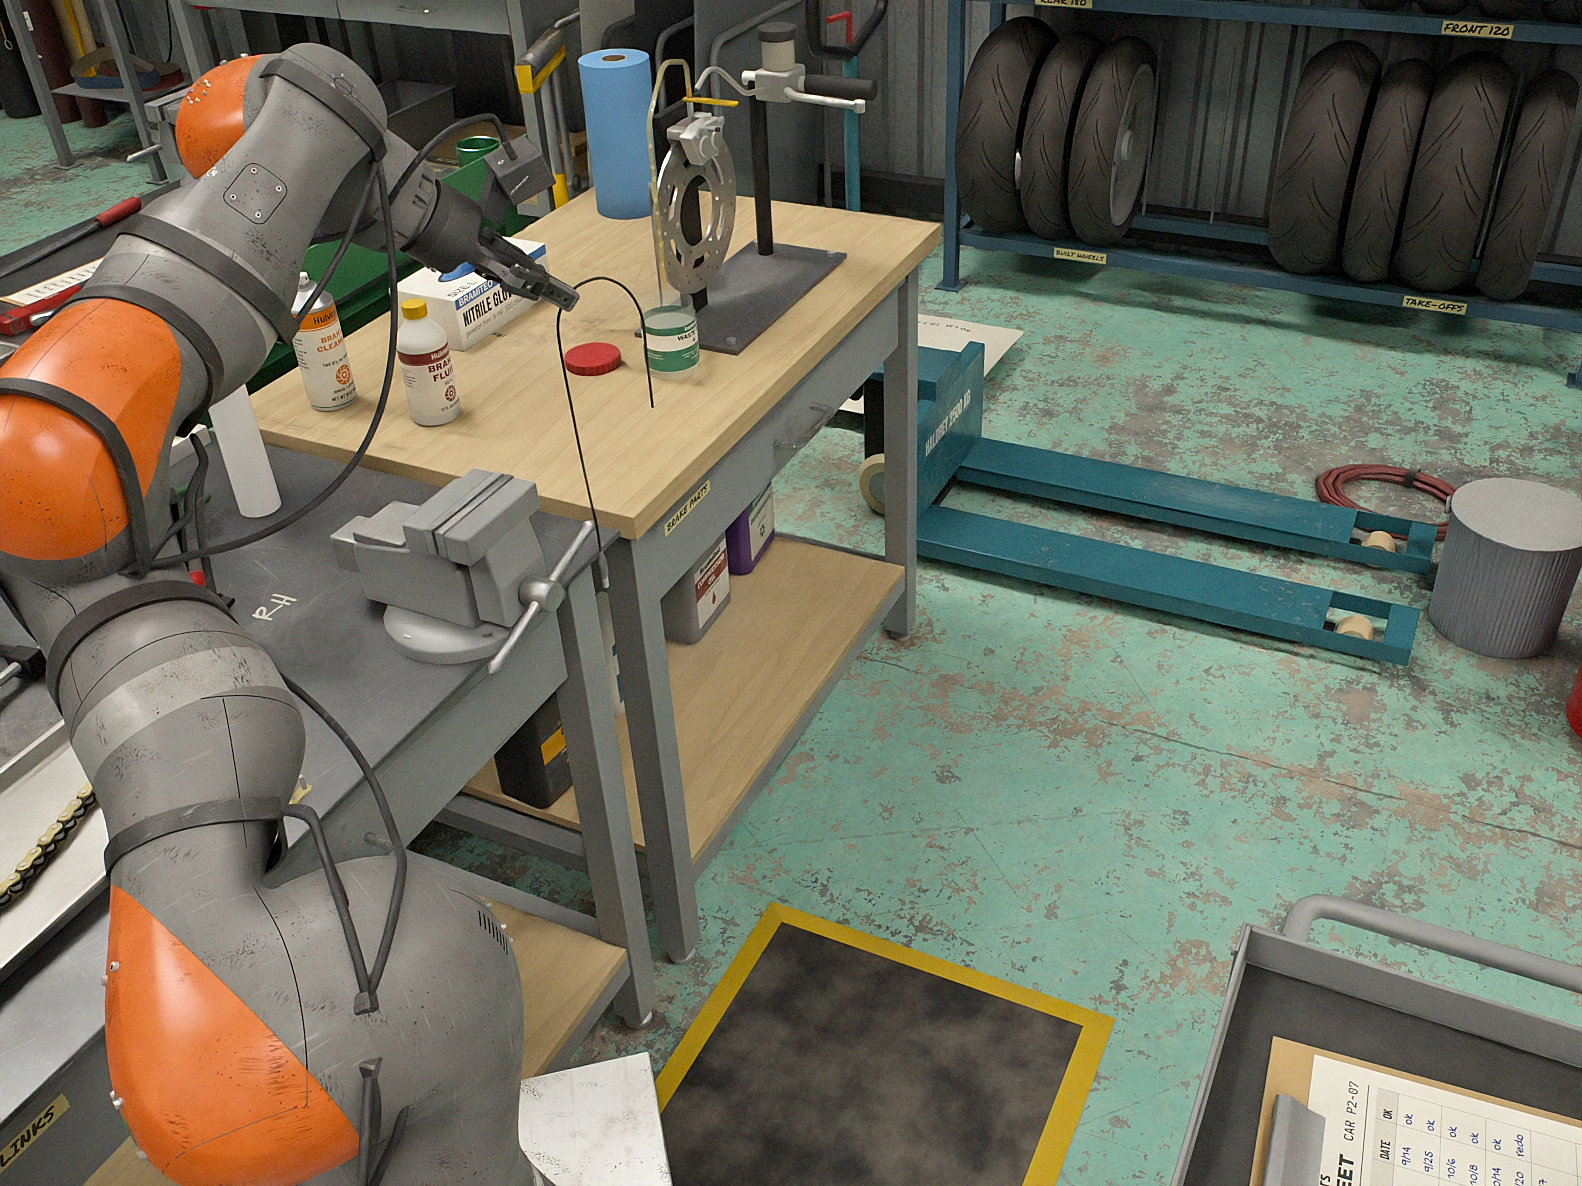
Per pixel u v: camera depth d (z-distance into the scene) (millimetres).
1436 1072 1141
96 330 977
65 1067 1129
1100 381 3931
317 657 1548
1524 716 2738
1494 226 3621
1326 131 3678
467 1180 943
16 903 1263
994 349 3916
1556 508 2830
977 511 3410
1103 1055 2149
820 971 2287
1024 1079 2109
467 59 5461
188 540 1752
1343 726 2734
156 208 1092
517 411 1997
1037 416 3782
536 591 1499
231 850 871
